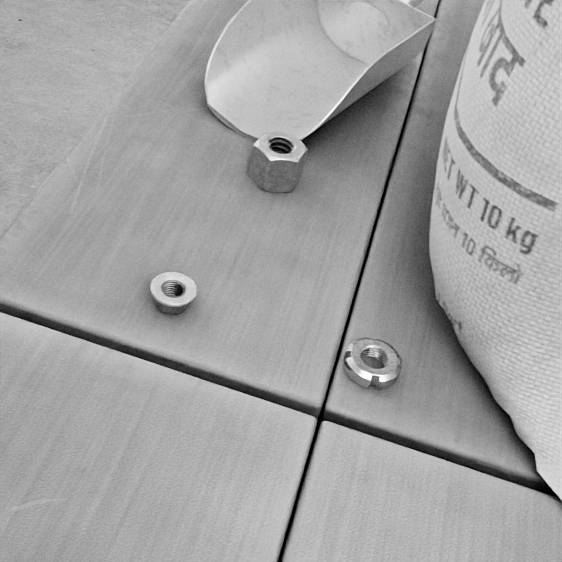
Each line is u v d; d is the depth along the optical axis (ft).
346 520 1.182
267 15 1.953
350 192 1.727
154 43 7.529
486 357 1.354
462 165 1.324
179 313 1.411
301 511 1.182
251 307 1.451
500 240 1.270
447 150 1.394
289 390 1.333
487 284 1.316
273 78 1.969
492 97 1.239
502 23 1.251
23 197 5.795
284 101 1.928
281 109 1.904
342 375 1.372
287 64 2.015
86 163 1.667
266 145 1.665
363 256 1.594
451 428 1.327
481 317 1.343
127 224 1.556
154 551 1.107
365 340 1.400
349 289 1.520
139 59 7.299
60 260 1.464
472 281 1.345
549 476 1.260
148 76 1.927
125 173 1.662
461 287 1.371
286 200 1.677
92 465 1.185
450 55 2.216
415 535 1.181
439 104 2.029
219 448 1.236
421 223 1.688
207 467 1.210
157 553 1.106
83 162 1.668
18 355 1.304
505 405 1.329
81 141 1.715
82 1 7.882
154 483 1.179
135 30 7.644
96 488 1.160
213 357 1.359
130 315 1.397
